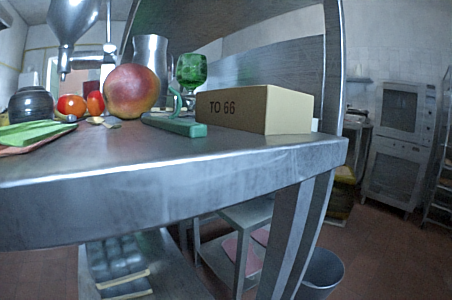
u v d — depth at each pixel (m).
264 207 0.690
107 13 0.437
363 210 1.649
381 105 1.442
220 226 1.431
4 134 0.066
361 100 2.096
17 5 0.832
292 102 0.195
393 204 1.425
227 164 0.109
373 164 1.607
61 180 0.057
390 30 1.492
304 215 0.258
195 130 0.141
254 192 0.130
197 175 0.099
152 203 0.086
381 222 1.393
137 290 0.578
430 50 1.130
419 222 1.262
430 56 1.157
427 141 1.091
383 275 0.794
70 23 0.408
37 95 0.167
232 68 0.420
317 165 0.180
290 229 0.246
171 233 1.284
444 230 1.007
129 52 0.960
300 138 0.178
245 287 0.717
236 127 0.215
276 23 3.001
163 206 0.090
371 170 1.627
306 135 0.208
